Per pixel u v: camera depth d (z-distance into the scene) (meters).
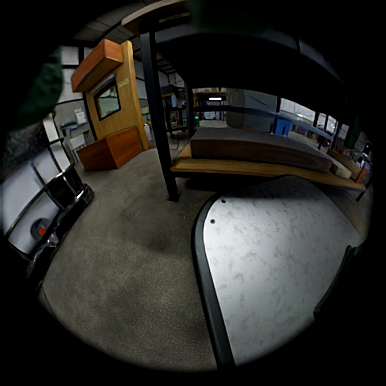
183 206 0.499
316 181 0.248
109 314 0.095
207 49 0.162
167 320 0.121
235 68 0.276
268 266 0.072
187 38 0.107
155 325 0.102
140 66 3.969
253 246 0.099
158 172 0.809
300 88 0.193
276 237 0.098
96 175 0.967
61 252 0.218
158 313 0.139
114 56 0.408
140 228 0.408
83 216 0.456
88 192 0.549
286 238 0.091
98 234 0.365
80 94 1.676
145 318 0.118
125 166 1.023
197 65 0.289
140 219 0.449
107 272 0.228
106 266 0.247
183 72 0.363
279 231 0.103
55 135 0.256
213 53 0.183
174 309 0.154
